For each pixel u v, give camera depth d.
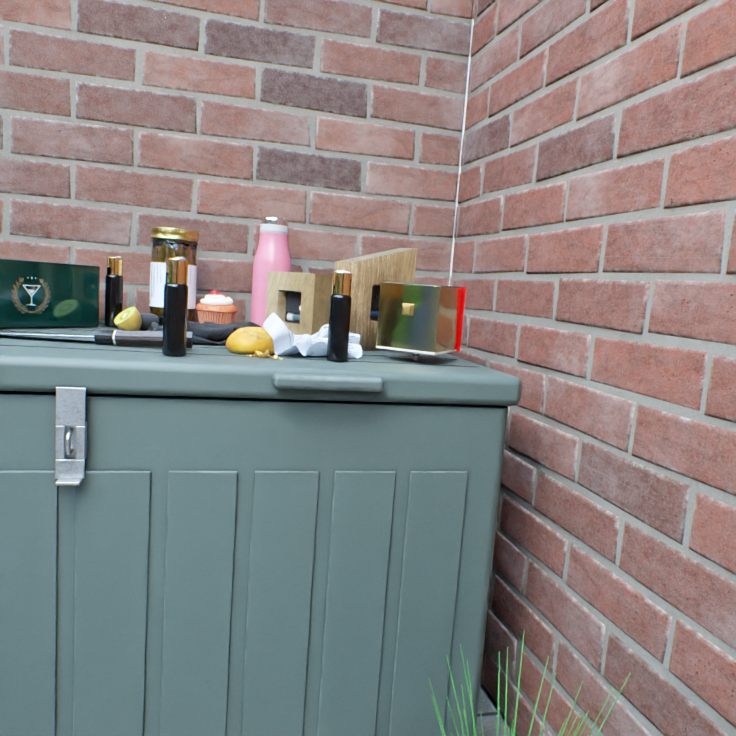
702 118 0.737
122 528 0.812
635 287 0.838
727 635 0.676
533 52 1.136
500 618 1.173
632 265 0.847
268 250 1.233
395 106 1.383
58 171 1.240
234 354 0.923
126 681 0.840
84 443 0.775
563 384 0.994
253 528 0.854
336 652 0.910
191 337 0.915
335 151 1.368
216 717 0.878
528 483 1.088
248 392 0.820
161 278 1.185
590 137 0.950
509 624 1.132
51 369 0.758
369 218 1.403
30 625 0.800
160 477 0.818
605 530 0.879
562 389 0.996
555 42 1.058
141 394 0.793
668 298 0.780
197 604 0.850
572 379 0.977
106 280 1.168
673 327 0.770
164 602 0.839
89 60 1.228
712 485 0.703
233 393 0.816
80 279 1.117
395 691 0.942
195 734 0.874
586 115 0.966
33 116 1.219
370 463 0.887
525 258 1.134
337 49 1.337
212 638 0.861
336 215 1.384
